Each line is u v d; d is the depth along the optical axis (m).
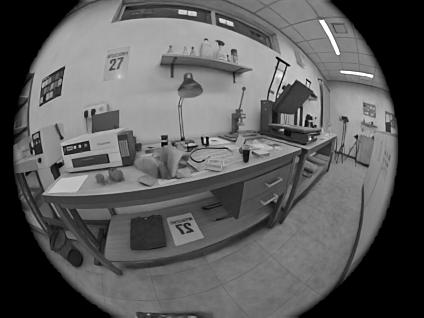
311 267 0.350
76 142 0.364
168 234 0.749
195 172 0.461
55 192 0.198
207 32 0.853
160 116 0.920
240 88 1.145
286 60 1.361
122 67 0.682
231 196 0.666
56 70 0.323
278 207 0.848
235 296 0.349
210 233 0.773
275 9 0.690
